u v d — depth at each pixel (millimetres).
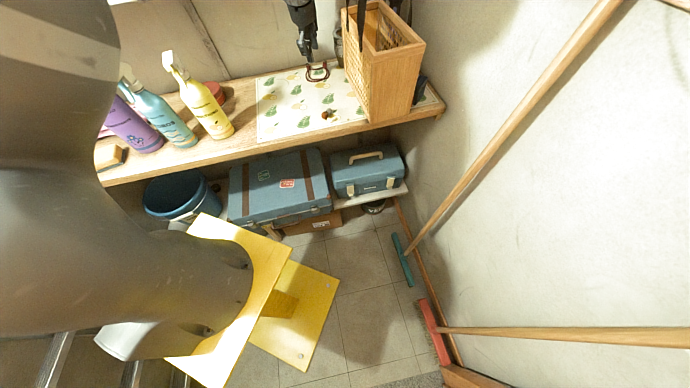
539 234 449
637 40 263
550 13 345
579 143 345
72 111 207
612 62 289
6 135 203
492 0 438
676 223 264
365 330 1095
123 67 482
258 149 646
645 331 277
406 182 1150
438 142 754
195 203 974
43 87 180
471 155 602
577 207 368
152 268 302
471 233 681
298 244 1356
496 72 466
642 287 308
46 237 205
